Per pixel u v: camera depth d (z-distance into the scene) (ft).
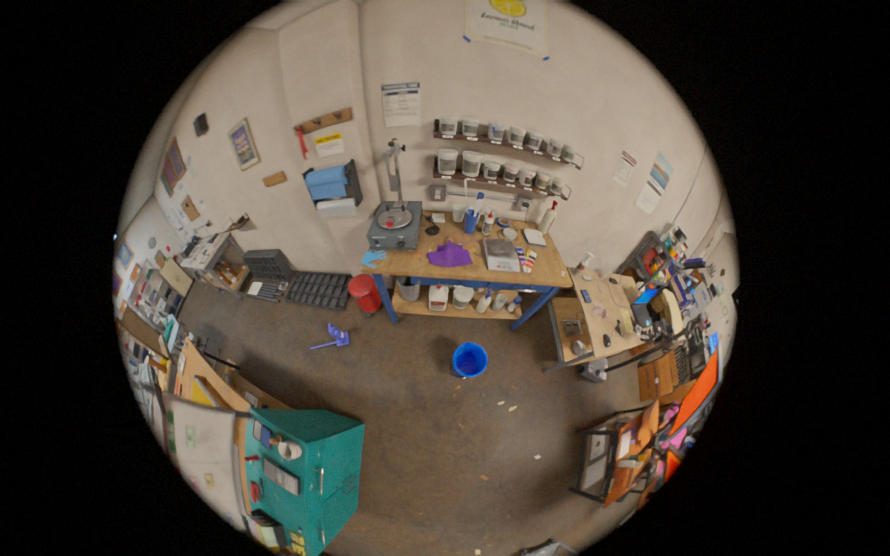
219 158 2.058
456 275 3.013
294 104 1.538
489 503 1.994
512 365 4.658
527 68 1.182
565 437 2.929
